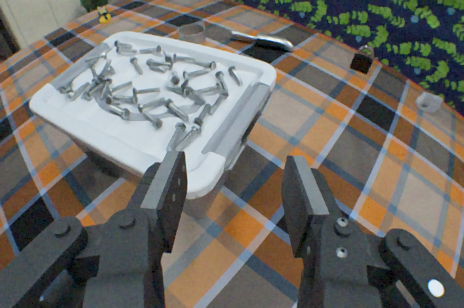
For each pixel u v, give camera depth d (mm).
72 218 58
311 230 66
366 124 425
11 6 769
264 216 318
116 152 197
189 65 291
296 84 484
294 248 77
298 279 270
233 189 341
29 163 354
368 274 55
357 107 453
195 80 268
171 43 304
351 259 50
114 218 60
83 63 291
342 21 570
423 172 364
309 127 414
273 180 351
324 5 571
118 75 277
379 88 499
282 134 402
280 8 671
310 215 65
